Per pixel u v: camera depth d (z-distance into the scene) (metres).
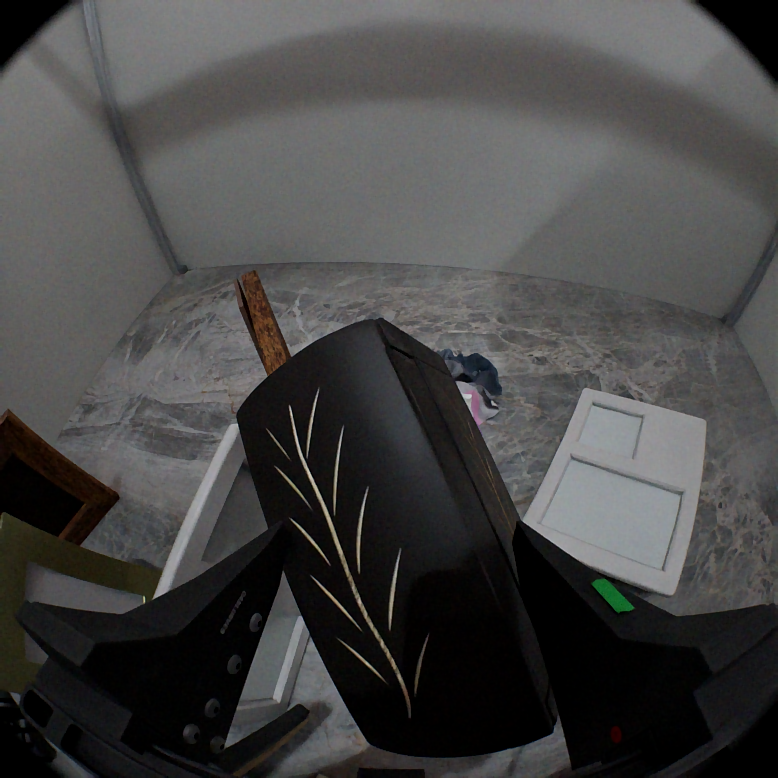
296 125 0.436
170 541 0.338
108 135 0.393
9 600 0.112
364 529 0.090
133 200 0.534
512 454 0.383
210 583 0.067
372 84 0.368
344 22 0.281
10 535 0.143
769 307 0.360
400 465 0.090
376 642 0.083
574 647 0.057
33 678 0.088
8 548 0.135
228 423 0.440
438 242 0.587
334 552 0.094
